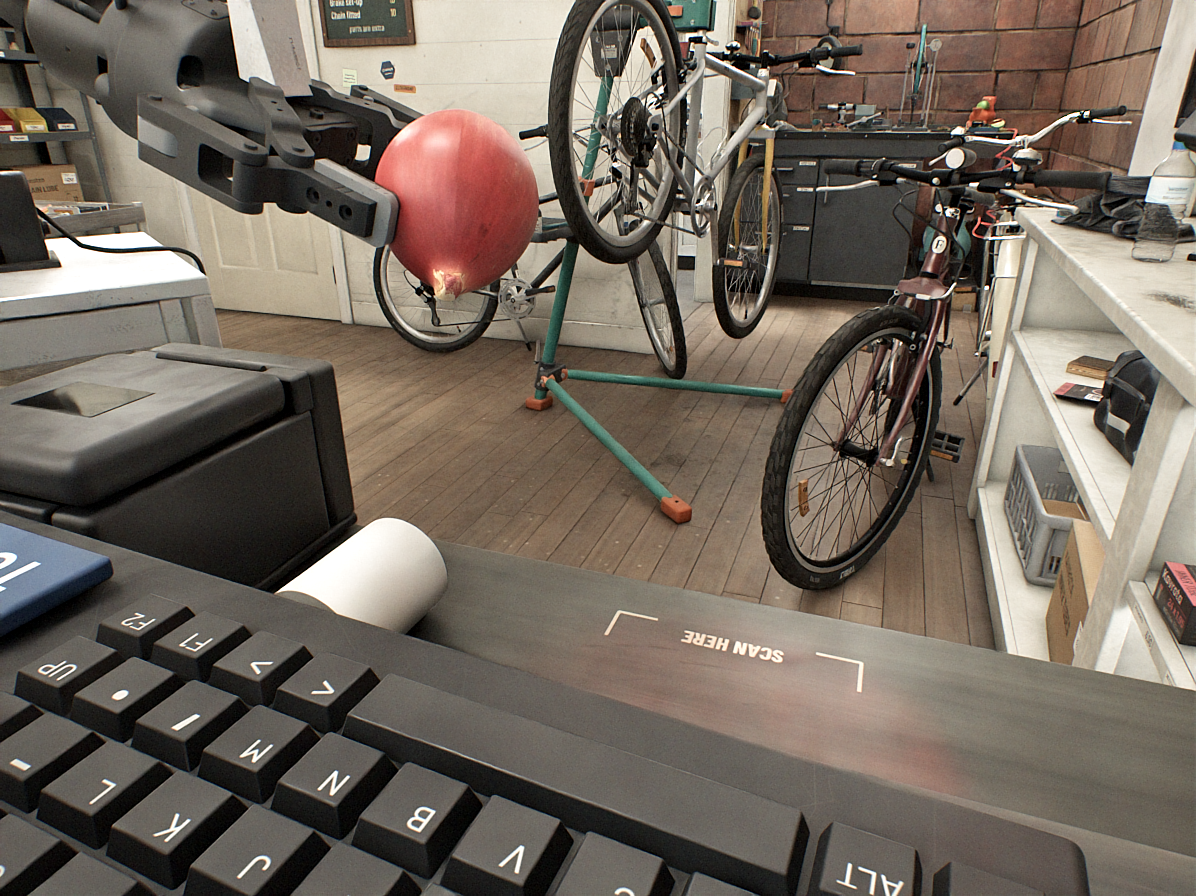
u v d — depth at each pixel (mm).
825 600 1782
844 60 4607
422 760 180
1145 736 375
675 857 156
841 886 145
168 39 326
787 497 1569
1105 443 1268
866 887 145
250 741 179
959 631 1676
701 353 3580
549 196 3205
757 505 2209
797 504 2214
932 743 371
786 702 397
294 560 502
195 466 419
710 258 4416
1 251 669
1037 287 1911
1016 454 1909
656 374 3300
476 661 216
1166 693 403
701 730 192
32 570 238
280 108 322
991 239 2148
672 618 463
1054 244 1397
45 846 154
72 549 249
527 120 3363
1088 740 373
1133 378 1218
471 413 2883
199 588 249
